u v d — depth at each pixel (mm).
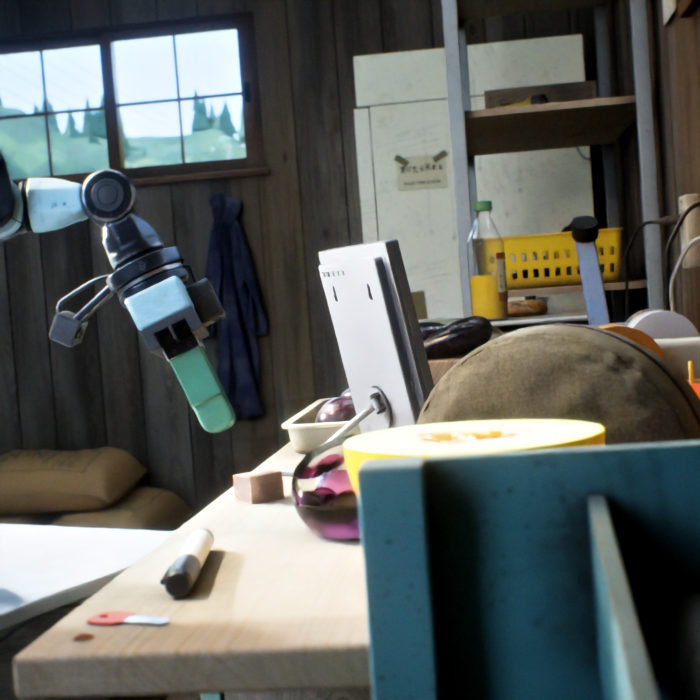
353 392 1188
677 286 2325
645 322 1306
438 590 549
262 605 699
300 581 750
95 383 4724
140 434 4711
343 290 1138
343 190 4561
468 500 545
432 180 3757
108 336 4704
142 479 4719
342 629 638
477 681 549
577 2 3088
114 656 625
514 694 548
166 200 4644
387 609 534
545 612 544
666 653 504
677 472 533
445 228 3763
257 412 4541
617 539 538
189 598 728
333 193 4566
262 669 615
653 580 537
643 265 2886
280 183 4586
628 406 863
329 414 1350
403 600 533
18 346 4752
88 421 4732
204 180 4623
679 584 536
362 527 534
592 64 3899
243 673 617
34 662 630
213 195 4570
